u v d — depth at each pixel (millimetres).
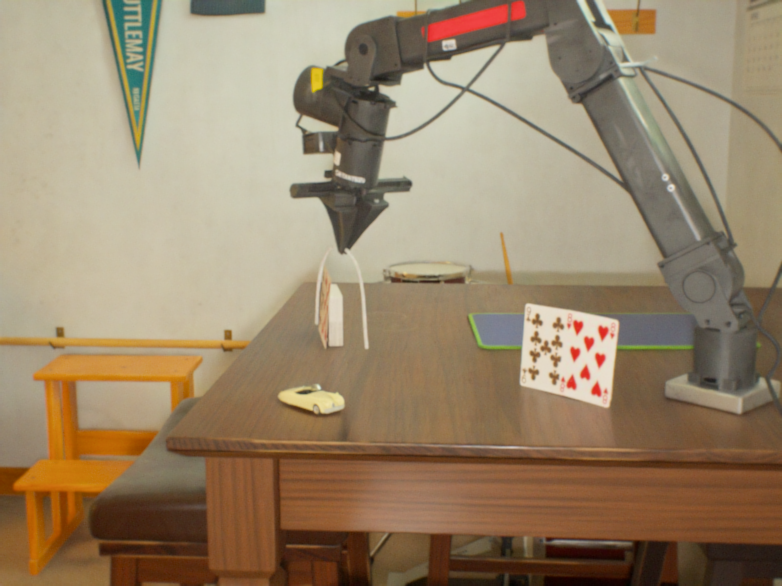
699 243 1036
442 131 2882
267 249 2979
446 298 1619
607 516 994
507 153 2880
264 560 1005
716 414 1027
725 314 1025
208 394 1098
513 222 2913
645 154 1054
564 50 1062
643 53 2805
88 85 2933
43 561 2665
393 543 2816
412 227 2937
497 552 2759
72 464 2715
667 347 1292
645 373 1179
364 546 1667
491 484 997
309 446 951
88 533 2883
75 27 2907
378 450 947
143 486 1287
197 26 2881
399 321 1454
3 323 3079
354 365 1216
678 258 1049
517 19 1098
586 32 1048
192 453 969
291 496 1015
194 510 1248
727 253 1074
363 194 1252
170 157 2953
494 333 1363
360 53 1186
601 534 998
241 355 1264
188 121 2930
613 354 1042
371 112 1209
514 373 1180
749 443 941
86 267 3029
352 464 1004
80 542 2825
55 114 2955
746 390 1045
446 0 2819
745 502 982
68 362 2817
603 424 996
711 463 959
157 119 2936
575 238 2908
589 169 2871
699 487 982
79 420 3117
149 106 2931
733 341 1040
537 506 998
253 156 2934
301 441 952
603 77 1060
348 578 1761
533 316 1116
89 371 2724
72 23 2905
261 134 2921
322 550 1260
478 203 2911
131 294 3034
